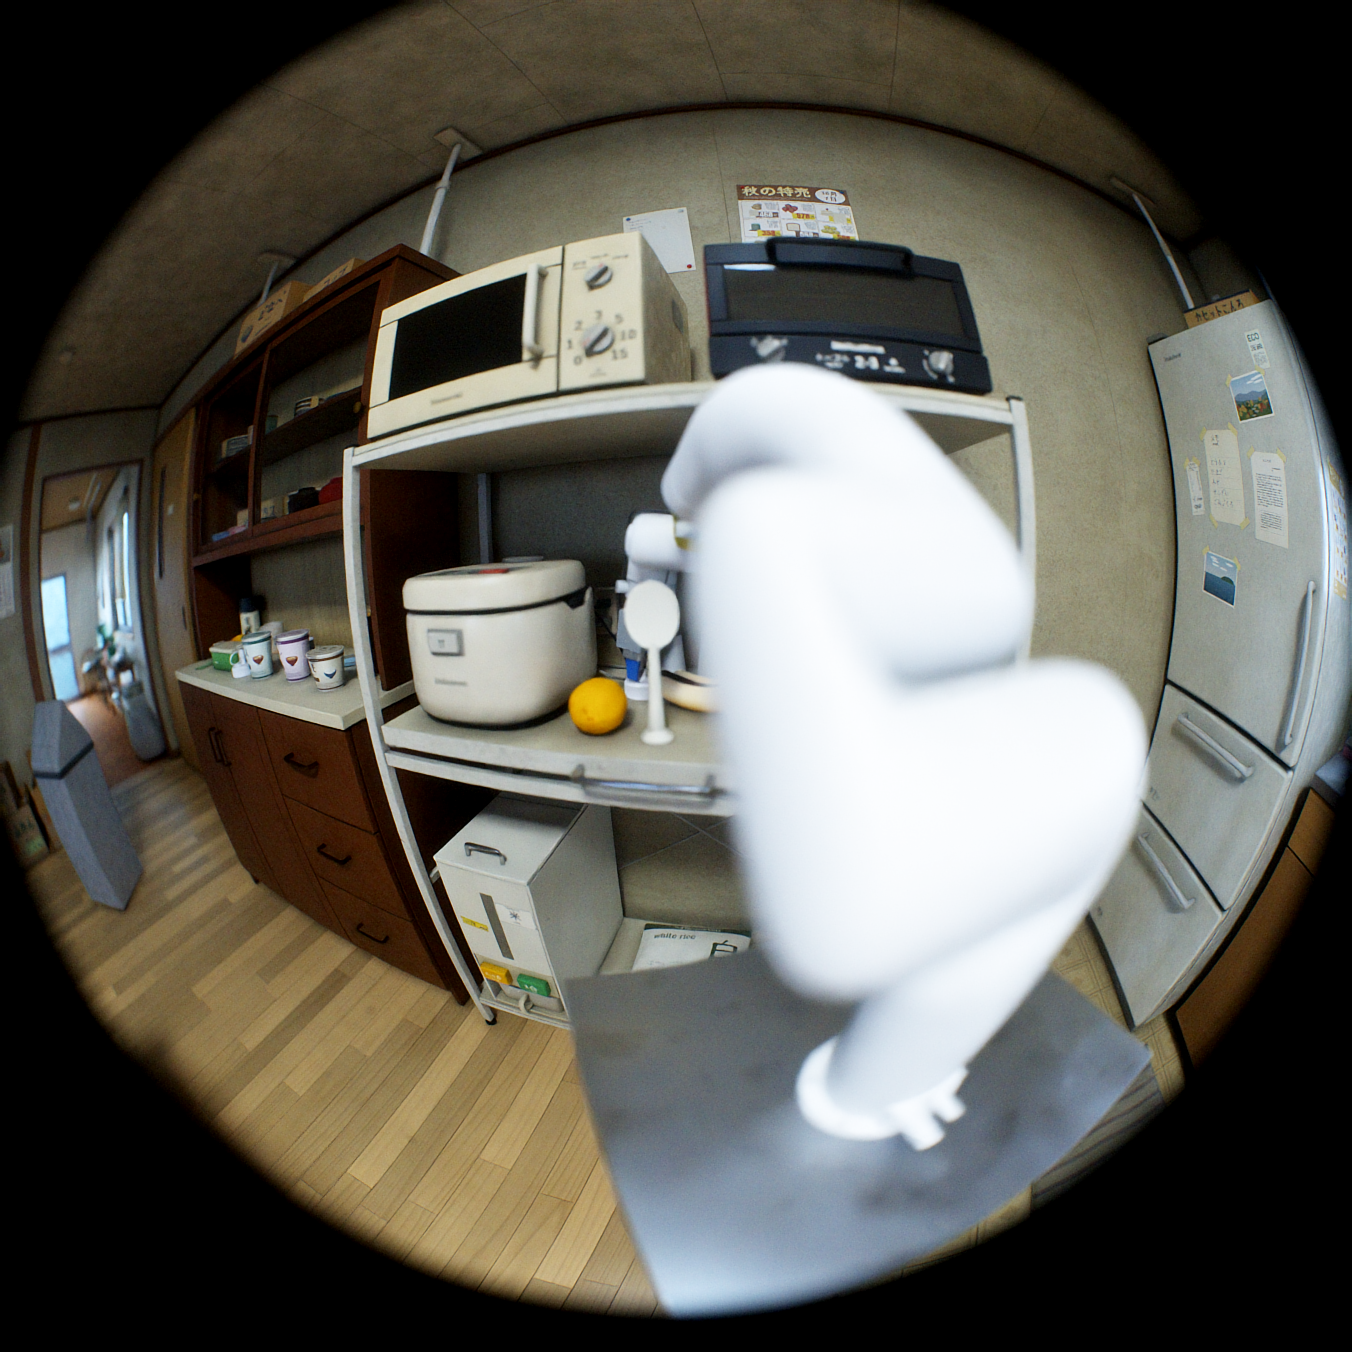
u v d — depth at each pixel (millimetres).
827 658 129
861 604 160
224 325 1184
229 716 890
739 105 674
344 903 922
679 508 552
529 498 1060
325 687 864
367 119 420
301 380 1132
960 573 171
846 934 100
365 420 785
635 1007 328
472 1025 880
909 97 449
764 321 499
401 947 899
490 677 665
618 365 551
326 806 827
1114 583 797
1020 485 454
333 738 767
